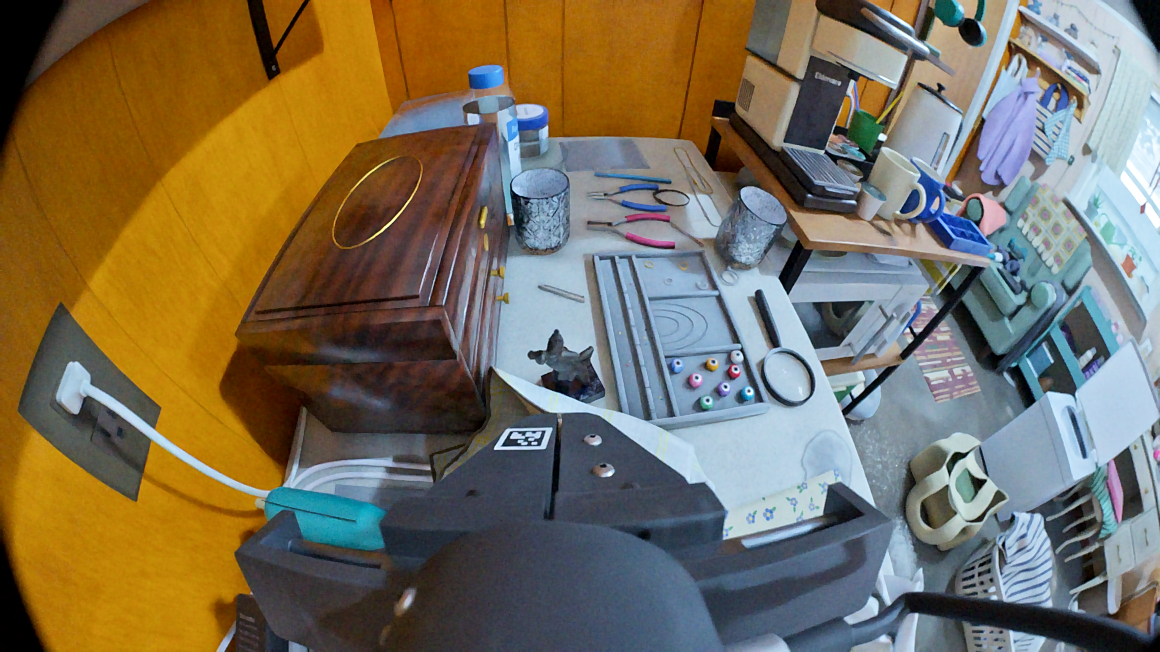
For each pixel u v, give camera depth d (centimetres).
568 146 62.4
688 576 5.1
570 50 53.5
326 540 15.5
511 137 38.5
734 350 37.1
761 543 6.9
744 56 55.5
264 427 26.0
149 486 11.0
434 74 52.5
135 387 10.9
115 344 9.4
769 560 5.6
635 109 63.9
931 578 78.7
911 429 113.0
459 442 30.6
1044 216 97.2
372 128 48.9
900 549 86.6
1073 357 80.8
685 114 65.4
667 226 49.7
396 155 29.1
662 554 5.1
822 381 36.2
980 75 109.3
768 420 33.3
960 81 117.6
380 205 24.2
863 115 56.9
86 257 6.3
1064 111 61.2
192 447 16.3
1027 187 103.8
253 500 22.5
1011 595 56.9
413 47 47.5
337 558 6.2
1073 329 90.3
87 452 5.8
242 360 23.7
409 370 22.0
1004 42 82.2
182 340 16.3
